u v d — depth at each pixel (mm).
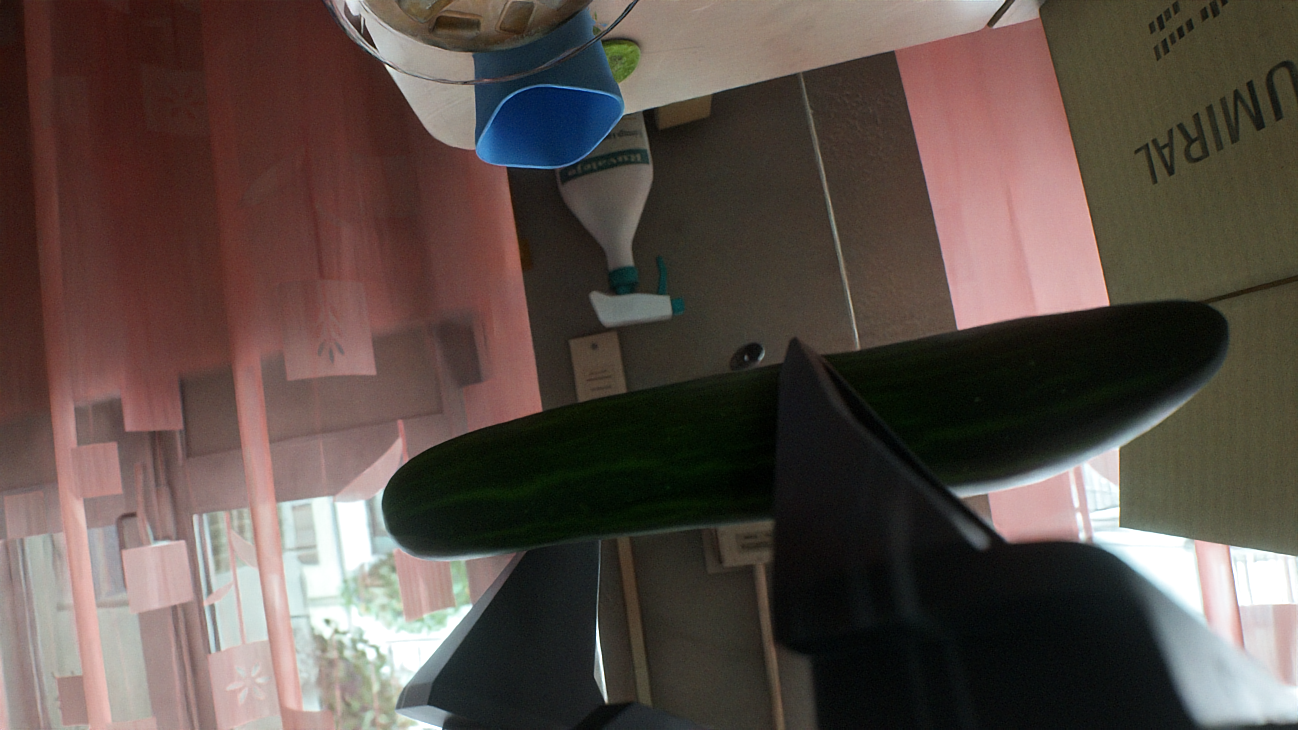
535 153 291
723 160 638
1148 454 297
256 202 532
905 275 587
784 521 70
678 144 651
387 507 154
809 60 367
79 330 600
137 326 632
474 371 739
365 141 585
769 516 121
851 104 601
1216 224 251
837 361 121
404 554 554
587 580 164
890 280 591
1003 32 399
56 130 610
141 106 668
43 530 744
